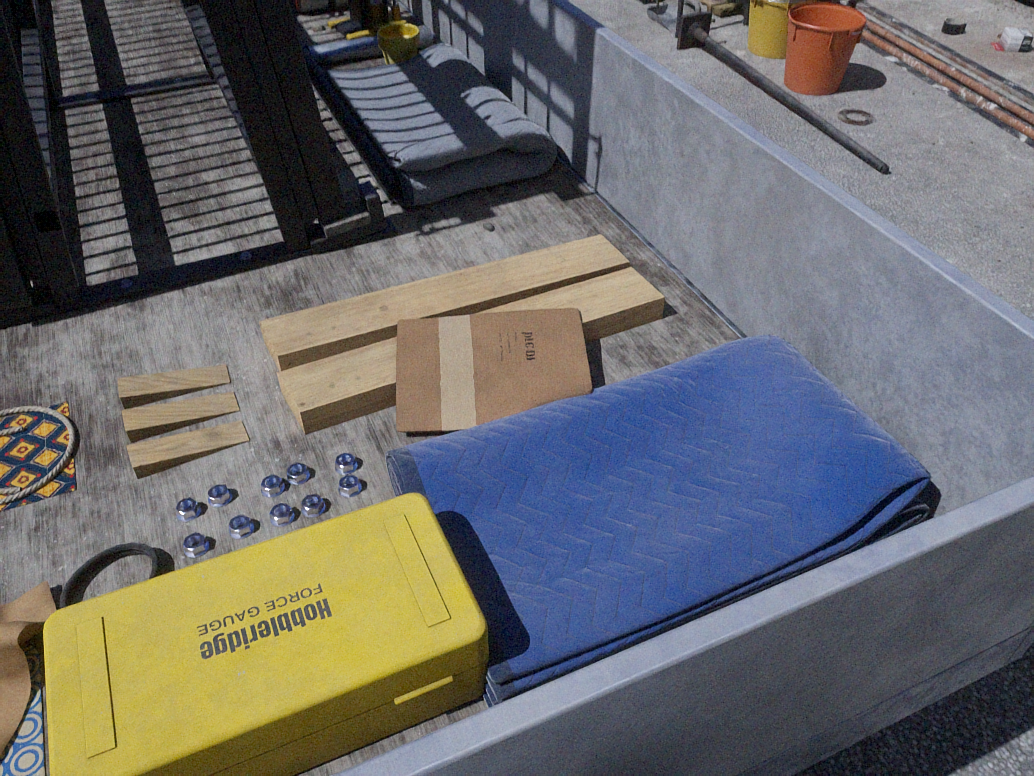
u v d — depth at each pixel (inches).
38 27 73.13
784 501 40.83
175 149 71.60
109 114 76.56
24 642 37.44
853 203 41.96
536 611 36.23
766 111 131.44
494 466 41.78
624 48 56.75
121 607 33.31
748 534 39.38
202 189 66.67
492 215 63.84
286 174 55.59
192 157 70.56
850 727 35.73
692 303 55.79
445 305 52.66
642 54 55.96
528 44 69.96
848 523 39.40
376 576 34.40
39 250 51.95
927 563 27.38
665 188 56.76
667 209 57.27
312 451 45.96
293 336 50.40
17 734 34.30
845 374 45.40
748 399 44.84
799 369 44.26
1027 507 28.10
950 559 28.06
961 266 100.49
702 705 26.82
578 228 62.52
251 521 42.34
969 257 101.89
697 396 45.61
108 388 49.65
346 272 58.35
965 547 27.95
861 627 28.53
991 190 113.68
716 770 31.64
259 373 50.64
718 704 27.37
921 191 113.44
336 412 46.88
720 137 49.64
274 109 52.54
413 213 64.04
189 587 33.99
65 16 95.04
